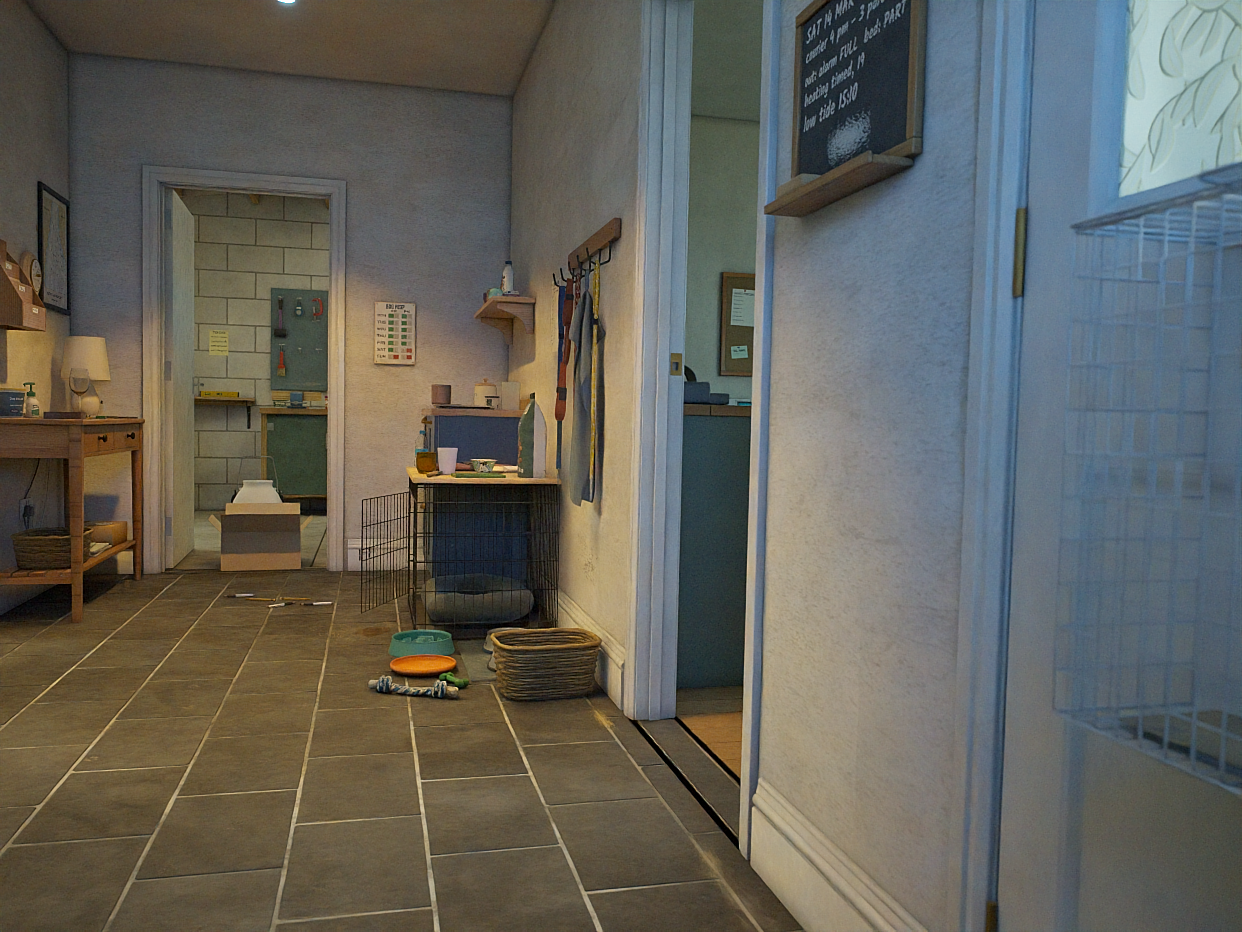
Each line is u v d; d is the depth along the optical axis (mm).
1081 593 1068
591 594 3414
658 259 2772
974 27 1259
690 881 1851
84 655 3430
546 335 4349
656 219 2765
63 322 4908
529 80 4896
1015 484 1171
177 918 1672
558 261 4082
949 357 1306
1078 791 1077
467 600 3903
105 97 5002
